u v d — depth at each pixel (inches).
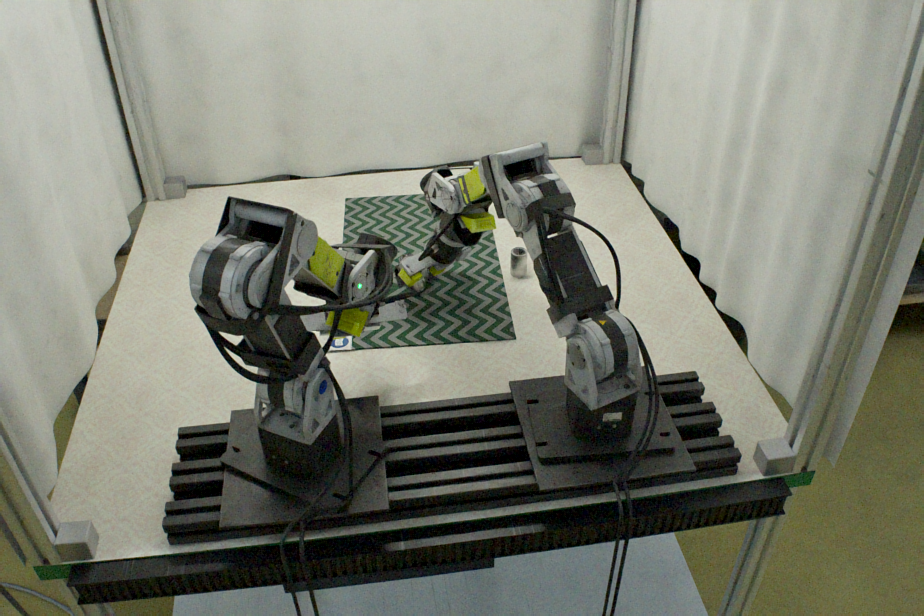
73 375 47.67
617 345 38.76
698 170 55.54
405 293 42.02
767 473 41.99
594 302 40.05
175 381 48.38
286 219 31.79
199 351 50.64
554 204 39.67
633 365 40.57
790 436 41.94
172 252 59.89
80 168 51.62
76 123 52.95
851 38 36.13
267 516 38.02
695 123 56.56
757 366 48.81
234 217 33.18
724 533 75.59
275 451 39.09
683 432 43.45
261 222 32.97
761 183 47.23
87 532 37.58
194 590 38.60
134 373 48.95
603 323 39.13
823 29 38.68
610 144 69.77
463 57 65.69
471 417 43.89
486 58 66.10
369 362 49.79
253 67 63.40
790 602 69.33
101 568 37.69
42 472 40.57
